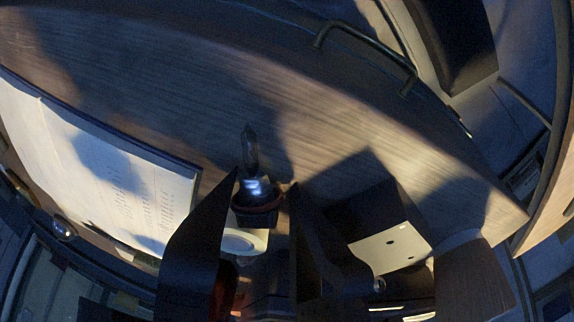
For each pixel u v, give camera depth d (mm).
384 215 121
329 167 133
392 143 117
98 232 280
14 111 97
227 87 102
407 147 118
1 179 718
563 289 436
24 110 98
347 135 116
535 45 609
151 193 150
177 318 51
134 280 1238
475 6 471
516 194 1125
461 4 486
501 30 653
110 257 1247
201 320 55
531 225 241
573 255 458
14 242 693
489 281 125
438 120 242
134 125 121
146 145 129
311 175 138
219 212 92
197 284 60
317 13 686
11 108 95
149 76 98
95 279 1075
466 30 545
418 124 125
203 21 101
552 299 496
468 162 133
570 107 88
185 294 59
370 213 130
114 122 120
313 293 112
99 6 76
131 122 119
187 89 103
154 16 85
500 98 913
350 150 123
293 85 99
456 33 564
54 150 137
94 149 121
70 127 107
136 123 120
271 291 171
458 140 230
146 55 90
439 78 764
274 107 108
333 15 810
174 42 86
